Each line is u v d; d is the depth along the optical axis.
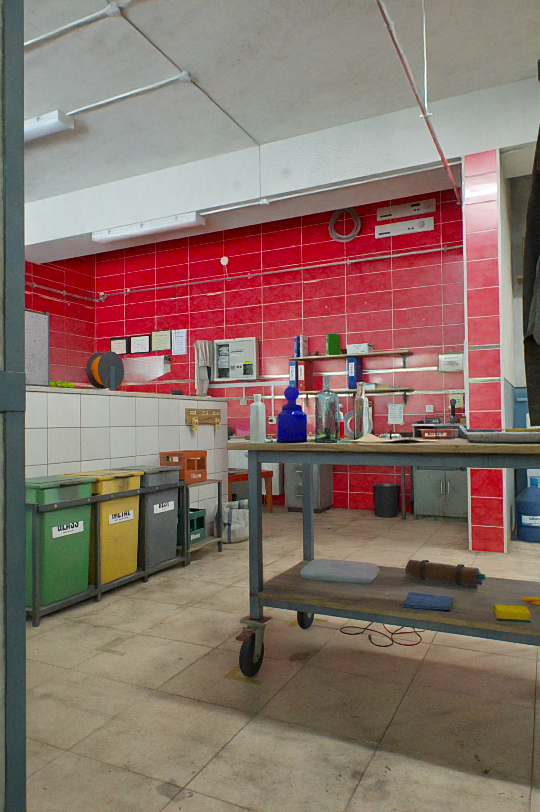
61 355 7.020
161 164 5.171
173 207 5.208
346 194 4.781
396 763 1.545
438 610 1.886
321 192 4.733
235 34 3.449
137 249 7.277
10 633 0.559
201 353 6.462
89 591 2.932
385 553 3.986
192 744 1.648
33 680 2.073
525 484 5.270
